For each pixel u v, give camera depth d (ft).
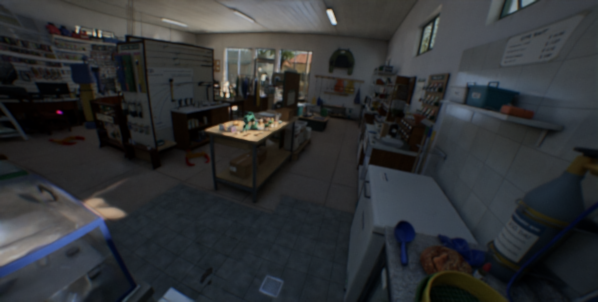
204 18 20.001
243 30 25.891
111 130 13.249
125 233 5.115
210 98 13.941
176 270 4.429
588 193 1.663
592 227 1.591
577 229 1.533
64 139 10.136
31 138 10.135
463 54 4.749
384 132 7.979
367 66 24.262
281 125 8.719
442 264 2.027
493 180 3.036
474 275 2.022
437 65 6.678
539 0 2.820
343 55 24.173
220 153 11.669
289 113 9.717
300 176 10.084
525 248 1.795
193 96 12.230
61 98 11.978
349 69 24.326
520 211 1.885
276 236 6.091
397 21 15.268
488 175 3.195
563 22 2.162
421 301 1.535
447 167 4.818
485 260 2.216
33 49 12.845
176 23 21.276
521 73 2.694
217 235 5.789
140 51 7.229
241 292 4.223
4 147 8.749
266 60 27.801
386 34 19.987
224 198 7.624
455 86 3.855
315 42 25.064
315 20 18.551
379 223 3.204
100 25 16.395
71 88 15.340
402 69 12.753
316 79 26.461
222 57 29.615
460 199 3.936
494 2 3.644
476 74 4.053
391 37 20.808
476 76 4.046
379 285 3.192
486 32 3.800
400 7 12.291
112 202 6.233
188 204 6.938
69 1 13.778
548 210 1.630
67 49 14.456
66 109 12.297
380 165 7.168
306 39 25.249
